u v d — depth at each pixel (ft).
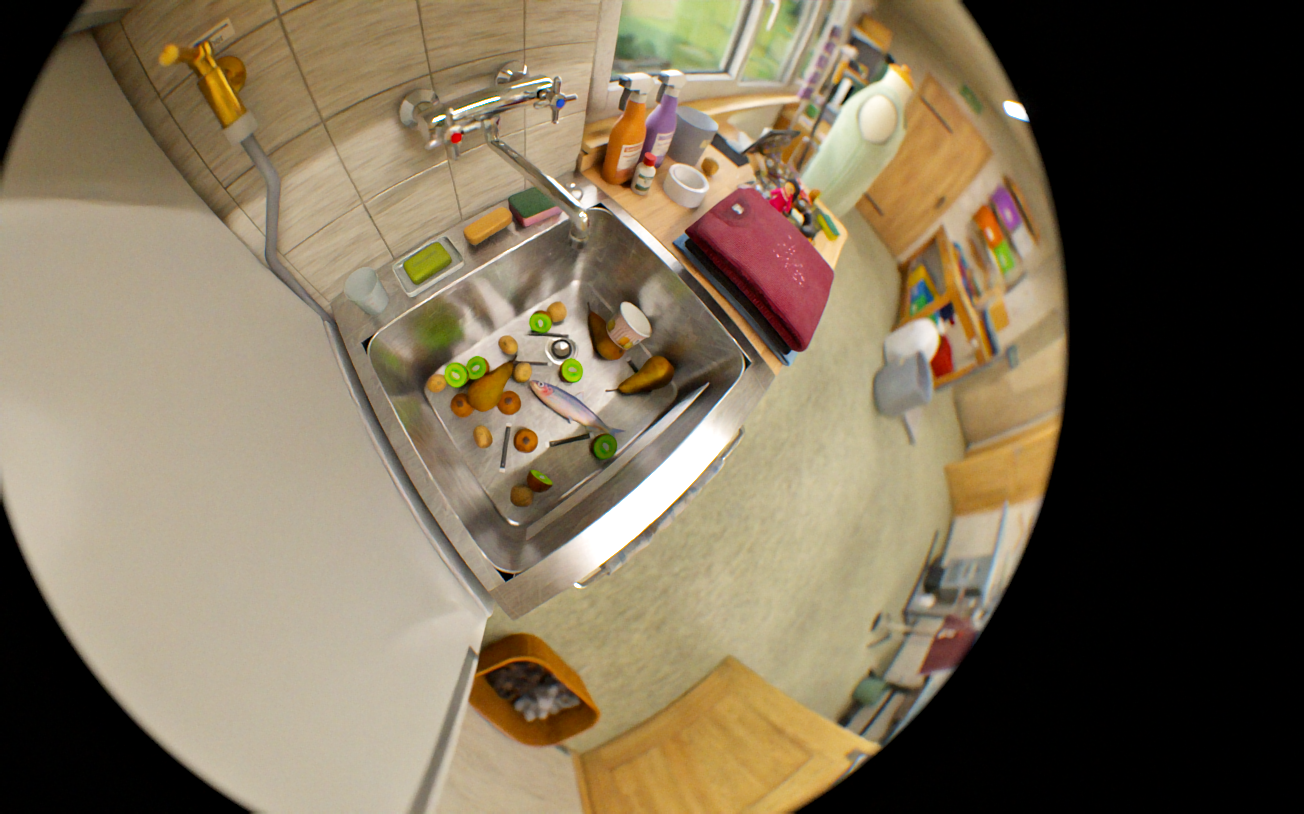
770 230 1.553
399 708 0.281
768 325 1.444
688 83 2.030
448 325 2.019
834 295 5.159
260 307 0.897
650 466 1.395
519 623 3.059
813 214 2.078
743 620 2.720
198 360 0.462
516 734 1.695
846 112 1.468
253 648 0.175
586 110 1.677
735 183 2.156
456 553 1.263
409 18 0.731
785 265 1.434
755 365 1.495
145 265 0.336
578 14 1.028
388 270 1.757
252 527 0.377
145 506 0.165
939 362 3.193
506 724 1.818
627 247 2.002
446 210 1.743
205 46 0.269
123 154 0.227
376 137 1.105
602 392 2.308
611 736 1.912
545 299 2.624
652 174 1.830
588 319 2.554
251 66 0.512
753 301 1.451
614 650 2.794
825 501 3.375
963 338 3.232
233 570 0.262
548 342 2.470
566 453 2.129
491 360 2.417
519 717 2.061
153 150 0.361
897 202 4.926
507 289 2.136
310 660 0.247
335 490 0.767
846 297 5.149
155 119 0.347
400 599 0.641
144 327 0.305
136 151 0.280
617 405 2.265
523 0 0.867
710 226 1.534
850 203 2.081
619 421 2.215
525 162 1.143
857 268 5.584
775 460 3.831
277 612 0.280
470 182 1.677
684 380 2.171
